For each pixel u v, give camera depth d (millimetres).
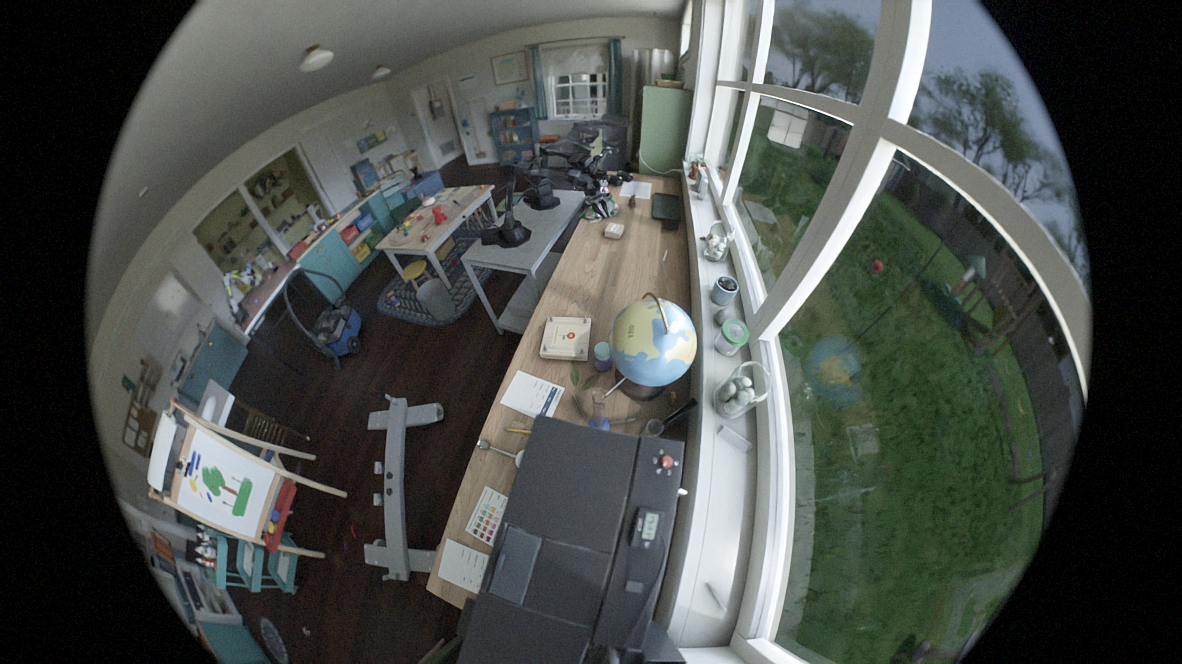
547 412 739
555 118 3828
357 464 1229
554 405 753
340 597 581
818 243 350
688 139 1413
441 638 604
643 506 308
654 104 1420
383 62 1961
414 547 955
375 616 582
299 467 1107
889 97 114
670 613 275
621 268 1123
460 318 2026
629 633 187
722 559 324
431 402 1561
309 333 1379
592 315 964
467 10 1317
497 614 207
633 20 2197
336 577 671
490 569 252
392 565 741
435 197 2442
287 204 2693
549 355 836
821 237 340
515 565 259
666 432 684
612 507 314
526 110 3718
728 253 866
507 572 251
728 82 830
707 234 903
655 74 2489
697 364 749
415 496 1157
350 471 1188
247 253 2006
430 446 1368
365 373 1697
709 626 237
